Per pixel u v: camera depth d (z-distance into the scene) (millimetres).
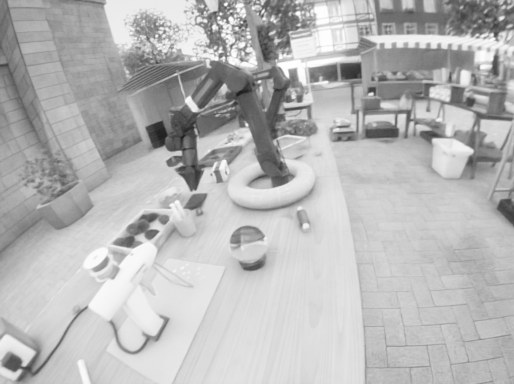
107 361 264
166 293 386
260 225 521
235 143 1235
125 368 253
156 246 329
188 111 570
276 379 217
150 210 676
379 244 1253
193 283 398
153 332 294
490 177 1409
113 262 498
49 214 2611
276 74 830
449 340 598
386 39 5016
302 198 583
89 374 239
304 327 274
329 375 204
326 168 715
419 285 904
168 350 277
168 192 788
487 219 1043
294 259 399
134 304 266
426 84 2072
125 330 317
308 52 4316
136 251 294
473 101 1318
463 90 1470
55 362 254
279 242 452
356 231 1423
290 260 399
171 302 364
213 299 358
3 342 200
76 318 353
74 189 2850
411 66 6799
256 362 244
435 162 1773
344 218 465
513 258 712
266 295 342
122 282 250
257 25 1246
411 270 1003
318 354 233
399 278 991
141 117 6473
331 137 3324
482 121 2896
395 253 1147
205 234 541
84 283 455
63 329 326
